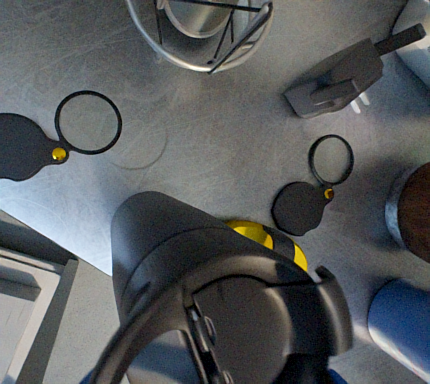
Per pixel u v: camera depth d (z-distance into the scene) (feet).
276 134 1.199
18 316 2.883
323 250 1.286
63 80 0.994
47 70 0.980
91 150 1.013
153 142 1.079
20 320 2.889
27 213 0.989
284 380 0.395
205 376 0.367
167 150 1.093
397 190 1.300
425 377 1.131
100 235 1.051
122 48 1.035
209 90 1.120
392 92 1.330
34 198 0.992
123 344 0.282
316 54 1.224
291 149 1.220
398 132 1.351
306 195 1.222
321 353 0.380
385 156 1.340
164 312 0.315
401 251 1.393
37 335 1.991
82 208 1.031
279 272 0.366
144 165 1.076
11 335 2.877
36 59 0.970
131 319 0.290
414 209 1.180
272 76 1.181
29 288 3.132
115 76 1.034
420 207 1.157
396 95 1.336
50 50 0.979
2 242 3.546
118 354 0.280
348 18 1.253
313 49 1.220
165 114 1.084
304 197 1.220
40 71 0.975
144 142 1.071
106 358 0.276
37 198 0.994
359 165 1.308
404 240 1.278
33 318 3.223
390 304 1.279
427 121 1.389
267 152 1.194
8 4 0.942
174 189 1.108
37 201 0.994
